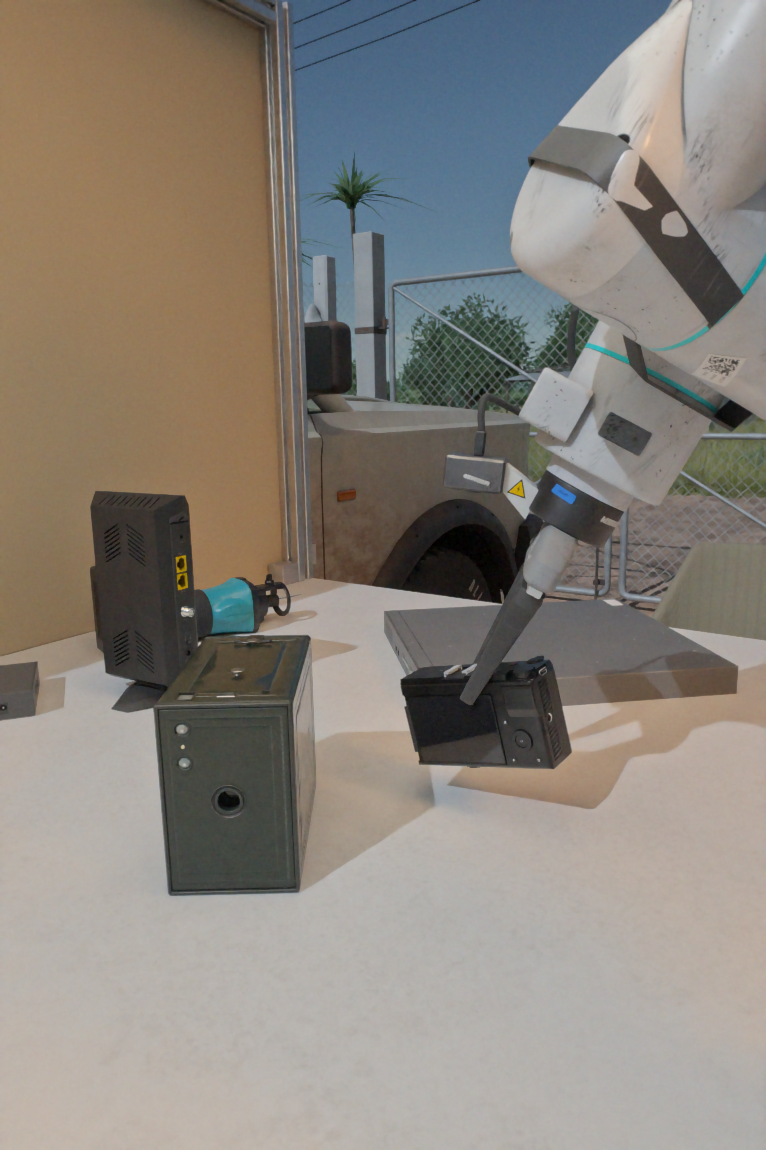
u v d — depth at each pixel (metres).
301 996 0.444
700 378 0.456
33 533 1.081
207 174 1.256
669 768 0.709
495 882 0.546
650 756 0.733
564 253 0.381
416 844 0.594
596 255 0.379
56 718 0.845
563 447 0.539
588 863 0.566
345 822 0.627
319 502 1.985
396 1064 0.397
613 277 0.388
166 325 1.223
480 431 0.587
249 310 1.358
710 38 0.353
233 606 1.111
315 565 1.997
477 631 1.025
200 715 0.511
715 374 0.440
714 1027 0.417
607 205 0.362
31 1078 0.392
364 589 1.406
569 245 0.377
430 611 1.126
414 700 0.635
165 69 1.175
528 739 0.579
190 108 1.218
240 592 1.129
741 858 0.569
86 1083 0.389
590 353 0.541
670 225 0.370
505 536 2.761
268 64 1.315
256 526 1.424
